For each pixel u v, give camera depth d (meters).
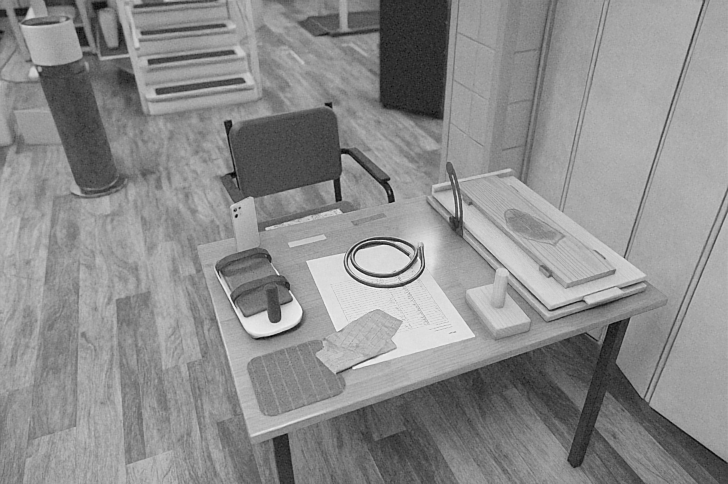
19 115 3.848
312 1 7.720
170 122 4.268
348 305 1.397
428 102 4.210
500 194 1.707
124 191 3.396
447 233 1.658
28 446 1.937
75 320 2.456
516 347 1.275
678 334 1.825
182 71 4.564
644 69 1.761
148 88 4.446
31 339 2.363
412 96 4.256
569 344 2.307
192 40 4.734
